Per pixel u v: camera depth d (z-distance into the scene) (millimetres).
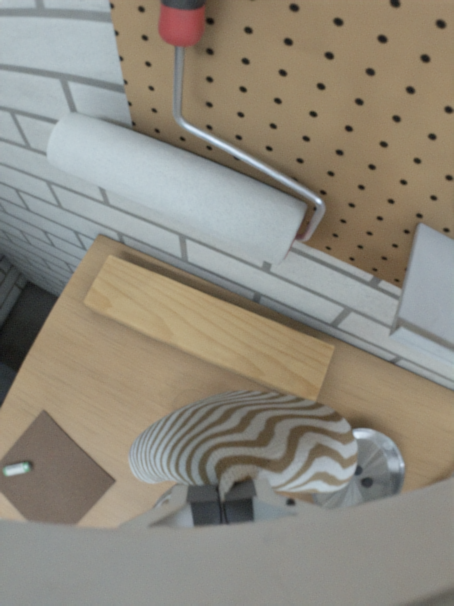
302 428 170
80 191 569
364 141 243
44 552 59
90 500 525
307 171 298
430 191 251
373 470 545
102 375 599
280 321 638
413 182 252
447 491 68
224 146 268
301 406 199
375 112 217
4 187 700
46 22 272
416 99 193
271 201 305
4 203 792
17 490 521
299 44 197
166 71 260
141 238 630
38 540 63
